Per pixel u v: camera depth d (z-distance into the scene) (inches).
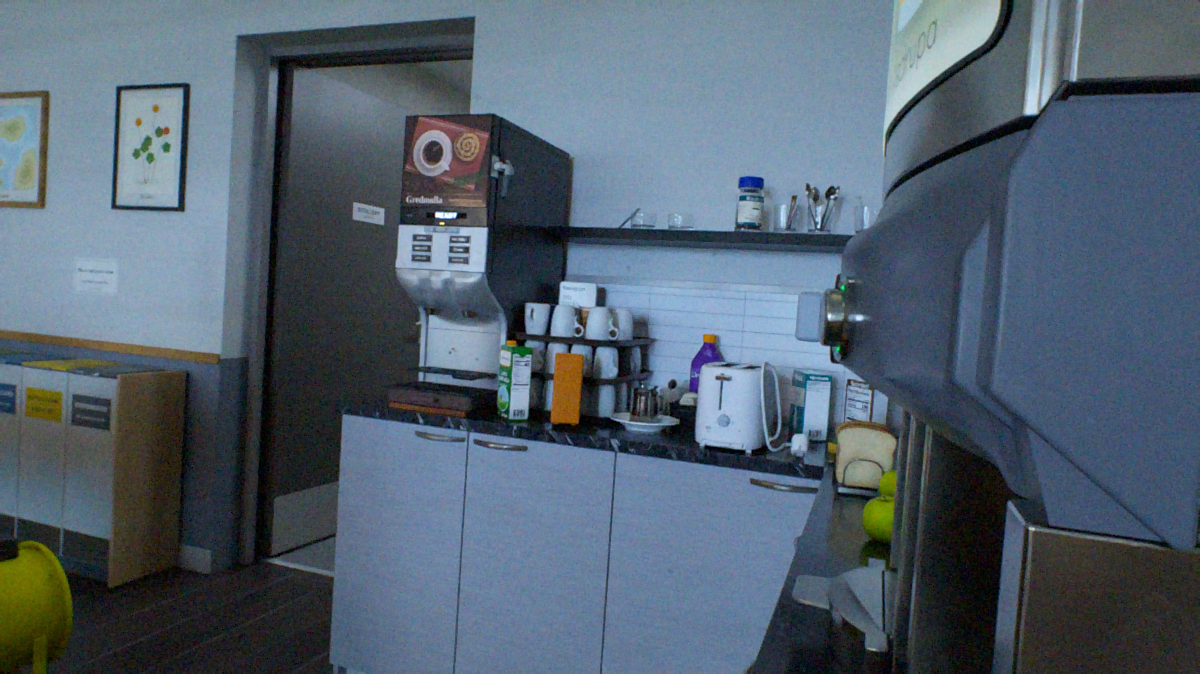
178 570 120.44
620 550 70.86
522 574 74.48
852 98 85.36
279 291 125.94
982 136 9.01
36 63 132.53
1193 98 6.47
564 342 80.37
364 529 81.00
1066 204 6.79
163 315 122.80
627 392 88.92
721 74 90.50
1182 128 6.48
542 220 89.46
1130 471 6.65
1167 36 6.66
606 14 95.48
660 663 69.65
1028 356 6.91
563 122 97.75
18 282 134.99
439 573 77.81
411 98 170.29
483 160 77.27
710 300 91.04
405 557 79.23
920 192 10.39
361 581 81.23
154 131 122.36
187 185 120.58
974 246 7.98
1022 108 8.14
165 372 116.68
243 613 106.47
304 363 131.35
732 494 67.10
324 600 112.72
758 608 66.44
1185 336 6.49
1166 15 6.66
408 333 157.20
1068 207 6.78
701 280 91.71
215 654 94.32
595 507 71.68
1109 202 6.67
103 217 127.28
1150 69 6.71
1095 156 6.71
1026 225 6.90
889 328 9.97
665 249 93.23
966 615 19.64
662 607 69.51
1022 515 7.41
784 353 88.08
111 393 110.58
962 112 9.43
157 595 110.51
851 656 26.59
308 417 133.20
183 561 121.39
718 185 90.82
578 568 72.38
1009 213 6.96
